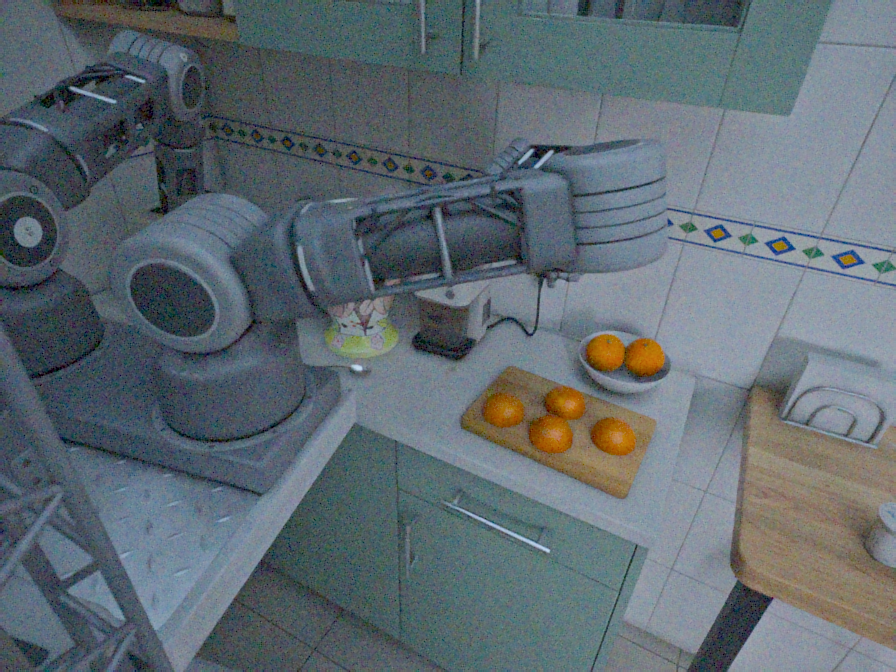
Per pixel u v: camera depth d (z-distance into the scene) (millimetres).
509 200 424
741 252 965
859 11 752
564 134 1009
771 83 562
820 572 727
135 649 304
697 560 1359
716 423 1151
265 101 1297
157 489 523
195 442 521
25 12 1010
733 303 1015
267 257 433
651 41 592
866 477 875
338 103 1205
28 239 548
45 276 576
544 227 428
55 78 1079
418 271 468
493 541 991
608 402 1000
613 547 853
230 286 440
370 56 753
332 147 1269
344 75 1165
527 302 1225
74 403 561
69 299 593
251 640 1506
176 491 522
